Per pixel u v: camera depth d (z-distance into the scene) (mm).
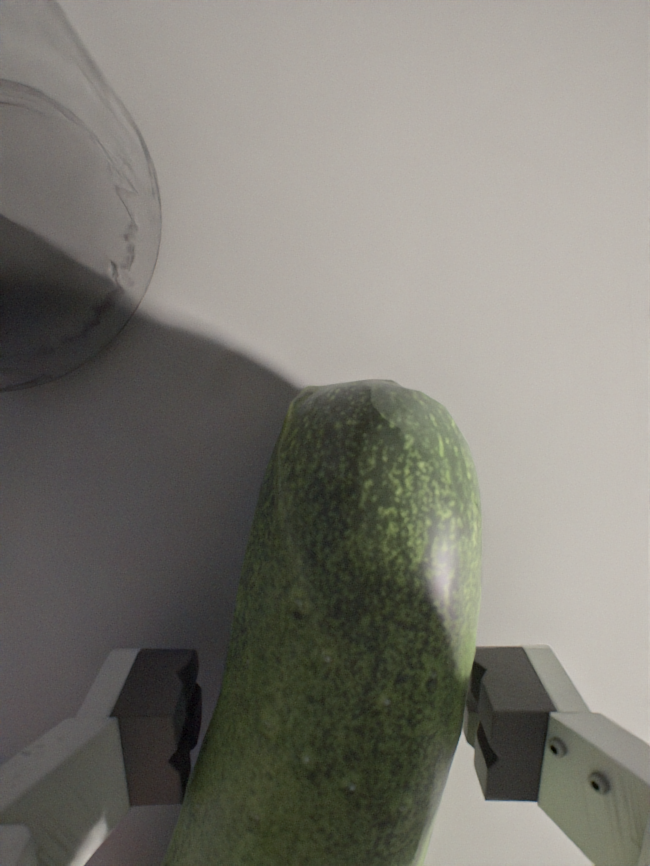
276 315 111
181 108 110
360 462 77
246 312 111
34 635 113
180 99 110
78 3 109
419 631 74
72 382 111
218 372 112
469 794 115
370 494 76
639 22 110
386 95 110
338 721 73
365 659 73
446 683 77
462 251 111
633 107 111
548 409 112
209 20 109
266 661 79
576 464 113
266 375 112
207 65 110
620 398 112
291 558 79
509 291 112
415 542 75
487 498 113
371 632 74
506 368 112
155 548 112
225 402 112
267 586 82
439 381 112
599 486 113
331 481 77
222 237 111
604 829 76
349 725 73
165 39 109
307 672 75
